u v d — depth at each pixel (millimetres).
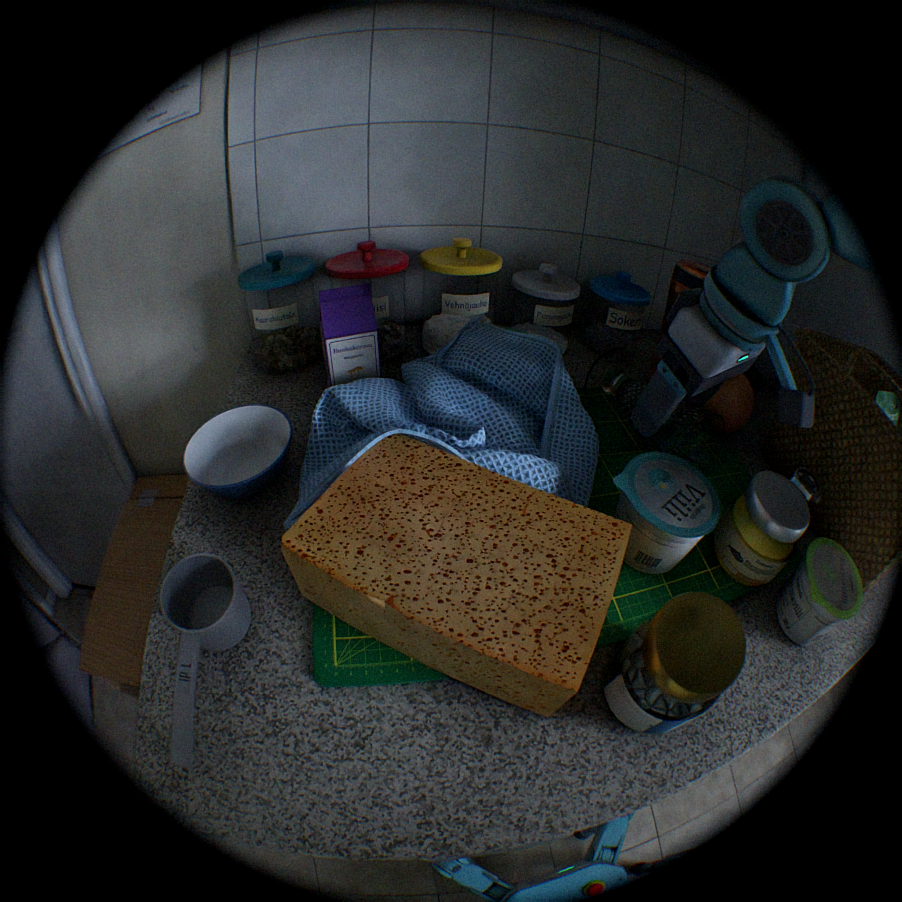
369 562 230
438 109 391
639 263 568
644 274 582
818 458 316
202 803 148
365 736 209
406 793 182
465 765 198
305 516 251
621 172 465
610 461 396
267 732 201
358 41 302
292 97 343
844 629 232
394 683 237
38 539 868
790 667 221
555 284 504
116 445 627
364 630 257
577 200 495
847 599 200
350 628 263
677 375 290
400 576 225
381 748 204
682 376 290
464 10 282
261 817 153
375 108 379
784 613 249
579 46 324
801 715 801
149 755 161
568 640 198
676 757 189
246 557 301
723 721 202
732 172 449
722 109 368
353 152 417
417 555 236
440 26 300
